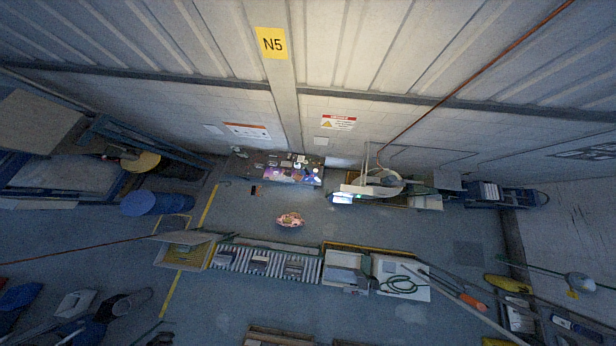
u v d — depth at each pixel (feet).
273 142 7.898
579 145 4.860
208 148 10.479
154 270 9.378
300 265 7.001
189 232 8.254
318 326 8.425
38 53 3.945
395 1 2.146
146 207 7.814
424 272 7.524
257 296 8.899
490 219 10.231
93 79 4.701
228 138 8.150
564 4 1.889
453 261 9.426
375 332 8.323
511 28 2.273
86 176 8.799
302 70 3.512
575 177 7.390
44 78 4.970
